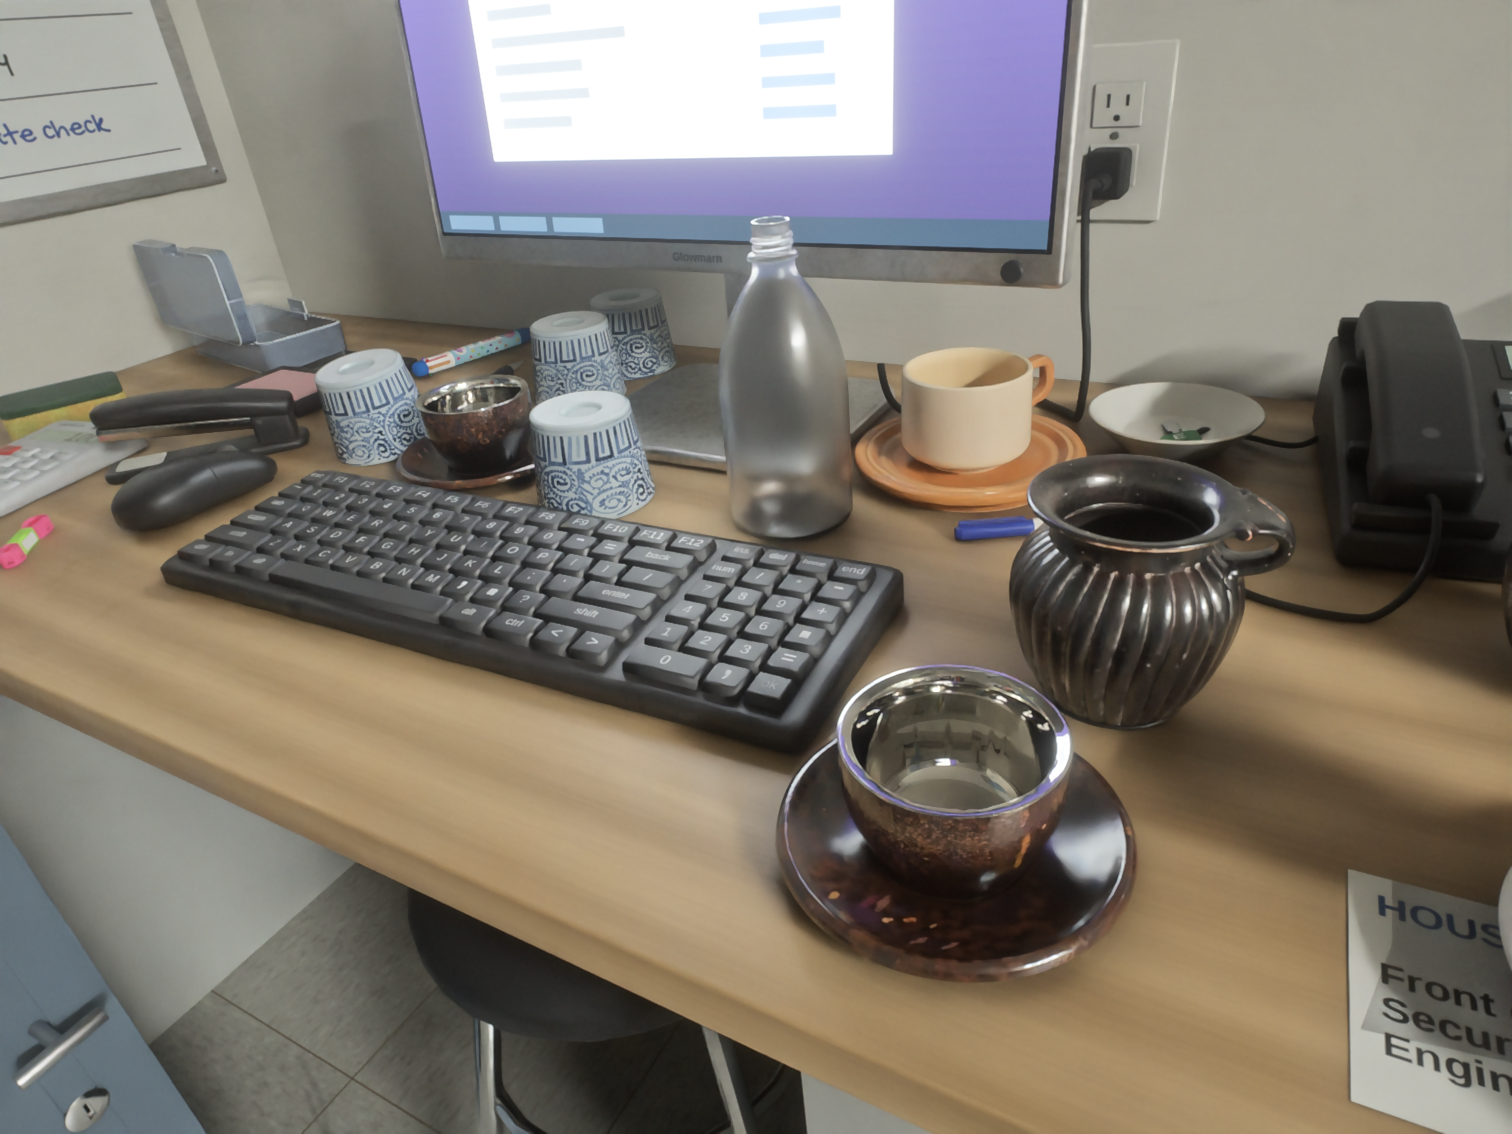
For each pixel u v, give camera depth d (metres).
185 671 0.507
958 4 0.517
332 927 1.288
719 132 0.614
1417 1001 0.290
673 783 0.401
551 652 0.468
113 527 0.676
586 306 0.981
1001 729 0.360
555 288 0.990
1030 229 0.546
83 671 0.515
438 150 0.732
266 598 0.546
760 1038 0.316
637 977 0.337
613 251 0.693
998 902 0.330
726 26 0.583
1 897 0.615
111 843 1.072
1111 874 0.327
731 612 0.471
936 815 0.299
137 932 1.117
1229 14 0.612
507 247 0.740
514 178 0.708
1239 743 0.394
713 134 0.617
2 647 0.545
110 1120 0.707
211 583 0.567
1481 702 0.403
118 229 1.016
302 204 1.114
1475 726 0.391
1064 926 0.311
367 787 0.415
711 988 0.316
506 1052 1.108
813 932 0.331
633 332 0.842
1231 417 0.640
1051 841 0.351
